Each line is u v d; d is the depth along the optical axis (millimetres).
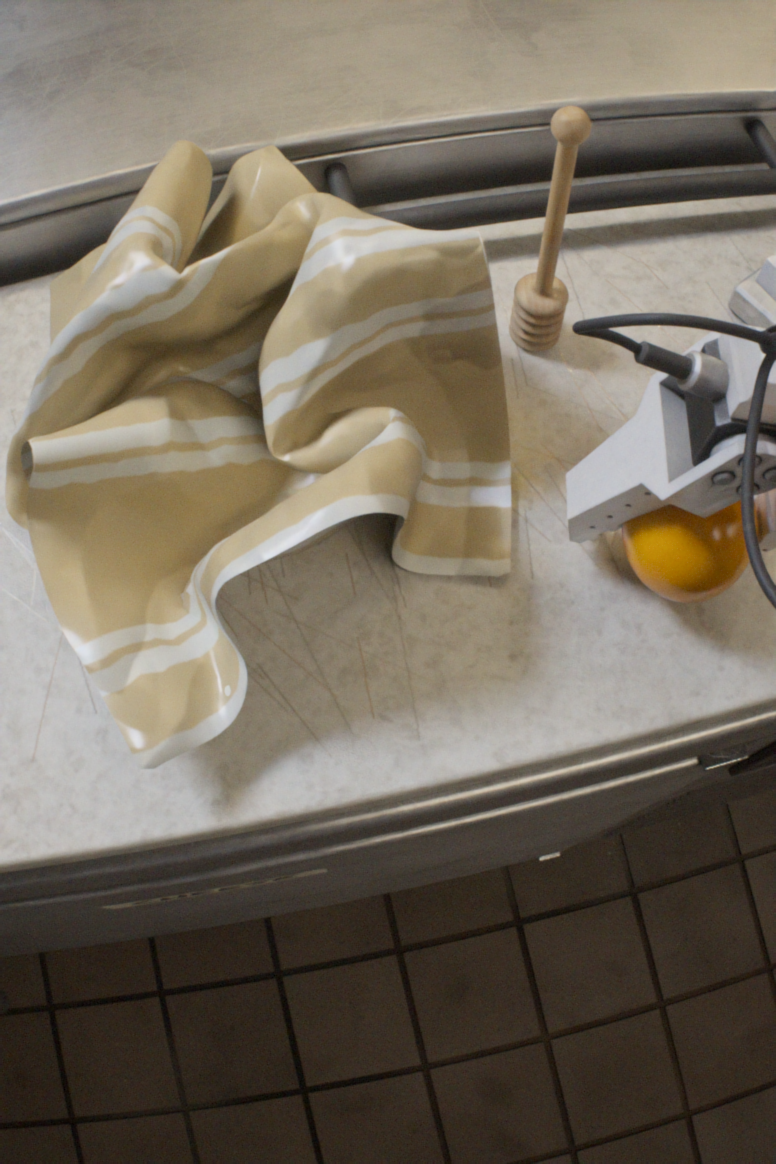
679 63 367
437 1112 1022
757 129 372
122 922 651
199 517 310
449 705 293
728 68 367
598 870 1135
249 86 360
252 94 358
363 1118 1016
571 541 315
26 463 284
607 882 1129
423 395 314
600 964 1087
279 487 321
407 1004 1075
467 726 290
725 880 1124
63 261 375
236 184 340
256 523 262
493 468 321
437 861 653
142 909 557
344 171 359
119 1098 1023
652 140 380
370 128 349
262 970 1092
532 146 373
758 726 306
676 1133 995
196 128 350
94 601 279
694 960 1084
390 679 297
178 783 284
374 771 285
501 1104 1020
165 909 590
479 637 302
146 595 293
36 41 383
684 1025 1051
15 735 290
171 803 282
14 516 309
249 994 1080
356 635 303
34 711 293
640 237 369
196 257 356
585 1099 1019
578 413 335
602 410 335
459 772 285
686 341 348
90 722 292
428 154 367
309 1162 993
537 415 334
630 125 369
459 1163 991
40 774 285
